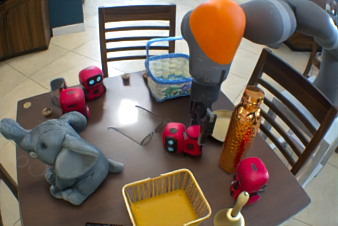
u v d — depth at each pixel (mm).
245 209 630
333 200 1429
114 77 1024
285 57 2837
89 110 876
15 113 1909
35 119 828
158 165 725
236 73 2473
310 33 699
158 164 728
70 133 540
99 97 925
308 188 1524
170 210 621
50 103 893
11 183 891
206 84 624
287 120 947
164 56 934
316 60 1973
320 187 1524
